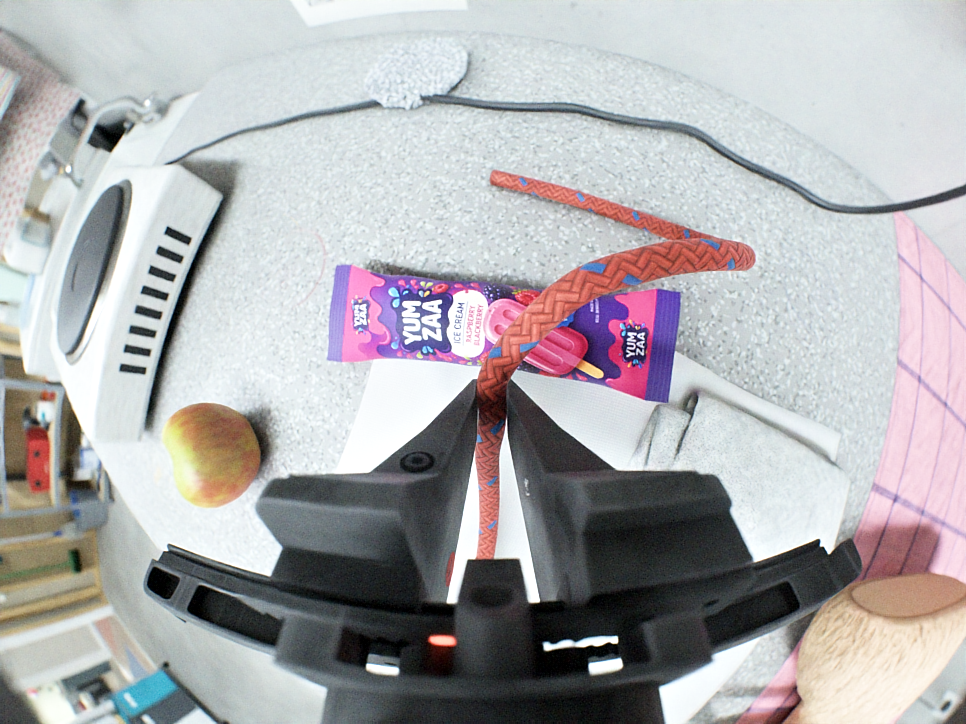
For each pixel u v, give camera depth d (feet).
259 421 0.719
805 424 0.512
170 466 0.772
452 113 0.729
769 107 0.579
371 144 0.758
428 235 0.694
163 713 2.772
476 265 0.668
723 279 0.581
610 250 0.627
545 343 0.531
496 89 0.719
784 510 0.414
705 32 0.485
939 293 0.420
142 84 1.162
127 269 0.579
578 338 0.517
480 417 0.393
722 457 0.482
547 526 0.236
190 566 0.179
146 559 4.441
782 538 0.410
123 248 0.588
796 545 0.400
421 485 0.195
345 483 0.167
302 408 0.700
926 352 0.430
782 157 0.574
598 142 0.657
